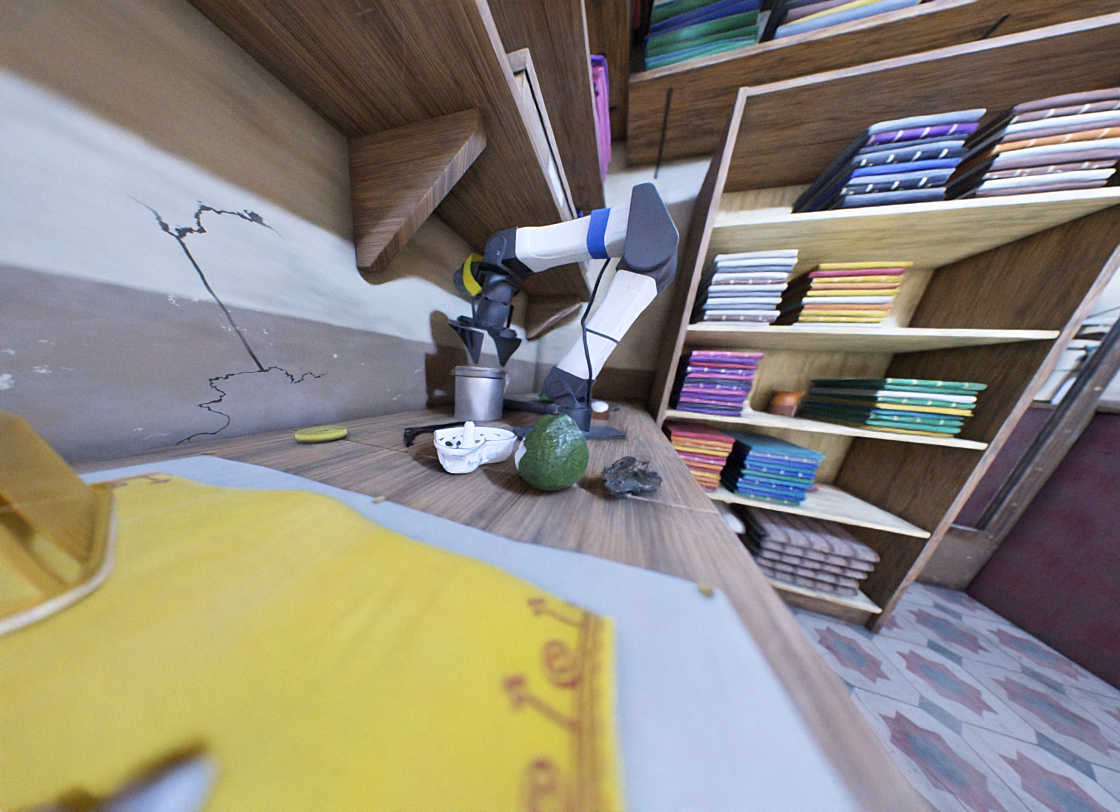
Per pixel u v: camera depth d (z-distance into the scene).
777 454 0.734
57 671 0.068
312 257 0.326
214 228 0.249
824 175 0.663
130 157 0.204
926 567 0.939
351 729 0.062
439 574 0.109
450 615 0.091
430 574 0.108
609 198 0.974
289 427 0.337
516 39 0.423
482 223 0.506
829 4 0.552
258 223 0.276
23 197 0.172
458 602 0.097
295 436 0.283
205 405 0.265
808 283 0.652
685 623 0.100
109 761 0.054
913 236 0.617
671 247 0.271
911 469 0.718
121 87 0.195
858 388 0.697
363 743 0.060
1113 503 0.685
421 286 0.495
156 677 0.069
